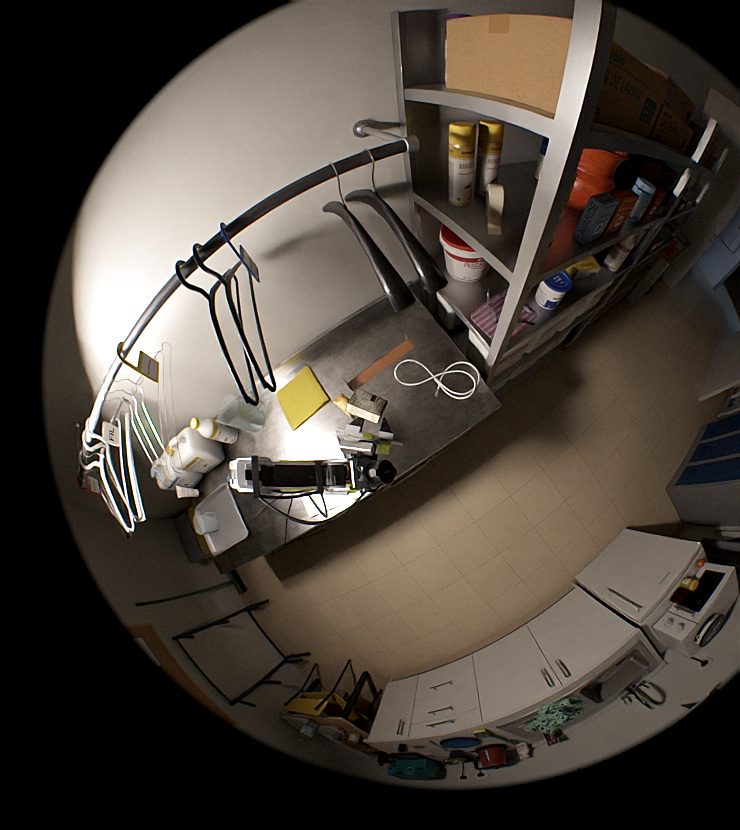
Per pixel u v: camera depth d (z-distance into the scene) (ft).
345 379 3.158
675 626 1.444
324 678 3.081
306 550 4.765
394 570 4.737
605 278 3.246
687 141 1.054
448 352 3.292
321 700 1.661
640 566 3.193
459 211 1.953
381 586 4.569
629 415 5.991
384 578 4.651
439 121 1.562
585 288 3.151
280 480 1.524
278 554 4.635
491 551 4.930
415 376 3.179
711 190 3.547
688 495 4.340
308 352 3.131
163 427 1.959
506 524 5.149
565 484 5.436
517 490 5.417
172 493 2.830
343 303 3.006
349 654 3.660
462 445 5.773
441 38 0.660
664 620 1.761
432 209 2.024
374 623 4.157
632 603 2.458
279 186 1.341
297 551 4.729
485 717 1.401
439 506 5.298
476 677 2.694
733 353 5.128
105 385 0.526
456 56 0.662
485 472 5.565
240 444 2.809
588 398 6.159
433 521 5.178
